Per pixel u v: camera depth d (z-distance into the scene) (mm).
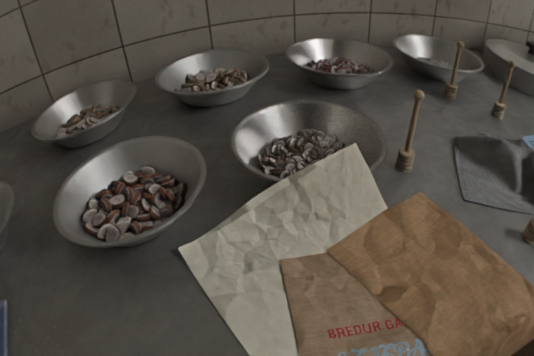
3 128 583
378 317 345
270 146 465
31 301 373
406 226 396
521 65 556
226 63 583
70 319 360
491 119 526
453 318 339
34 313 365
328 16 596
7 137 569
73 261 398
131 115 549
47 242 416
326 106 461
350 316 347
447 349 331
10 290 383
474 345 338
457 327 335
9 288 384
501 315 341
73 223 391
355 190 383
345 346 332
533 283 361
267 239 395
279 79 583
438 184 439
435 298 351
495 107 516
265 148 453
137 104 567
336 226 392
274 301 361
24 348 344
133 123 535
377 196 394
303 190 377
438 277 364
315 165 367
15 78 513
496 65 599
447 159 465
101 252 402
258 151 457
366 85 569
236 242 394
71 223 388
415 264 373
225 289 369
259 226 396
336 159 366
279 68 607
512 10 599
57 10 442
